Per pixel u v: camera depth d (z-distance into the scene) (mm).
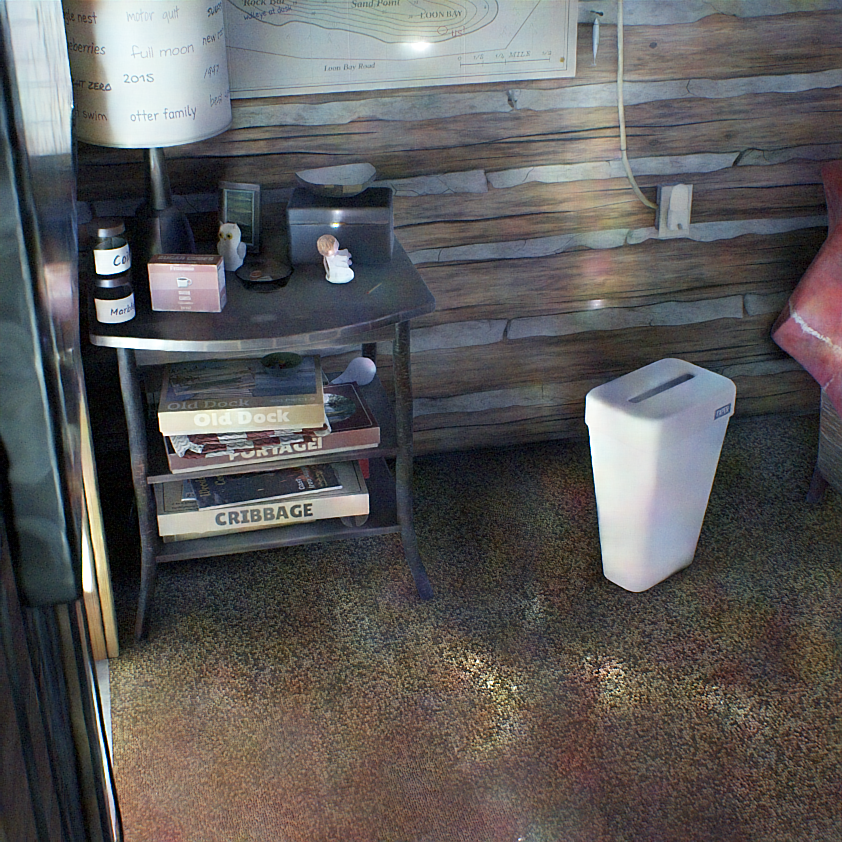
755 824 2230
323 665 2611
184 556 2672
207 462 2591
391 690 2542
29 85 570
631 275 3184
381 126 2917
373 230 2659
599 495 2765
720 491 3170
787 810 2257
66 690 1643
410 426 2657
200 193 2907
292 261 2692
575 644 2661
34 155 550
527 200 3051
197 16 2356
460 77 2873
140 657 2639
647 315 3268
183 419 2522
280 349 2528
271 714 2485
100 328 2430
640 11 2933
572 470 3264
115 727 2458
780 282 3290
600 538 2826
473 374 3210
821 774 2332
